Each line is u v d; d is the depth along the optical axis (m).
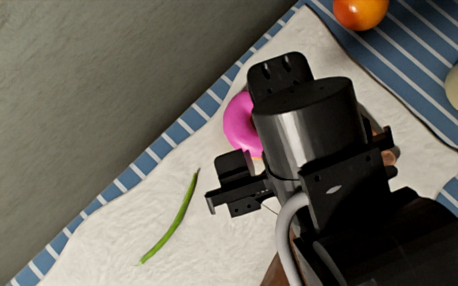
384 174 0.229
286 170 0.241
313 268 0.208
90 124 0.673
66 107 0.578
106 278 0.539
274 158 0.245
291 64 0.308
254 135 0.540
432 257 0.180
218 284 0.537
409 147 0.575
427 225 0.189
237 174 0.370
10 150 0.548
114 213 0.556
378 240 0.190
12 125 0.510
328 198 0.227
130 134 0.845
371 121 0.583
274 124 0.232
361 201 0.230
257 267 0.541
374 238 0.191
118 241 0.549
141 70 0.672
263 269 0.541
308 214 0.257
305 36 0.612
